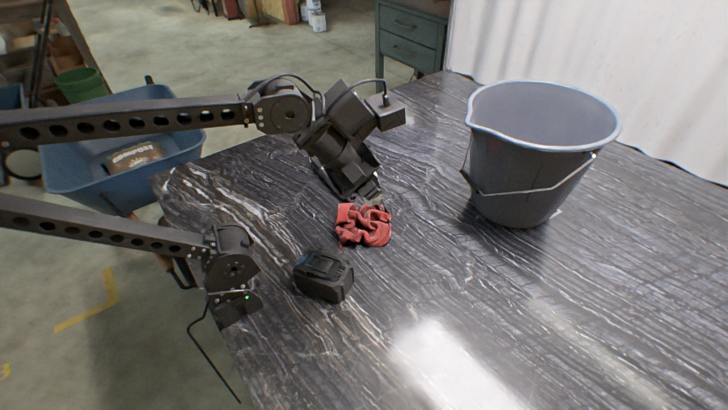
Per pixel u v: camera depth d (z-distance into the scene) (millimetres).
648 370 642
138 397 1403
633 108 1096
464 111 1335
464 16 1434
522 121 942
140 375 1464
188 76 3628
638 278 784
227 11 4884
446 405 609
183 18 5104
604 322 711
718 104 939
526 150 702
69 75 2863
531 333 698
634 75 1068
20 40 3495
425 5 2043
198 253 620
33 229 487
